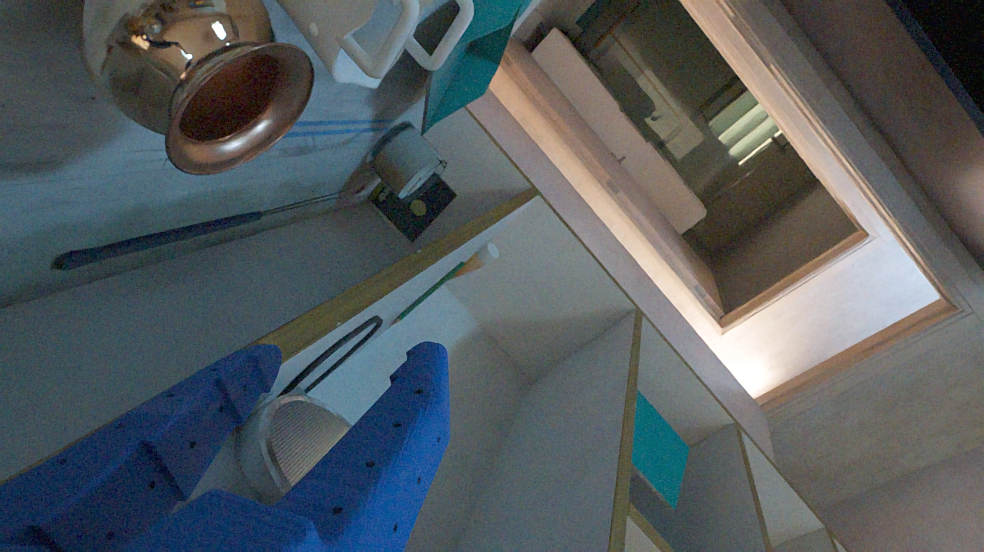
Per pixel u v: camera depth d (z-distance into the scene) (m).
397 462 0.083
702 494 0.879
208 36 0.265
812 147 2.312
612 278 0.942
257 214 0.668
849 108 1.477
